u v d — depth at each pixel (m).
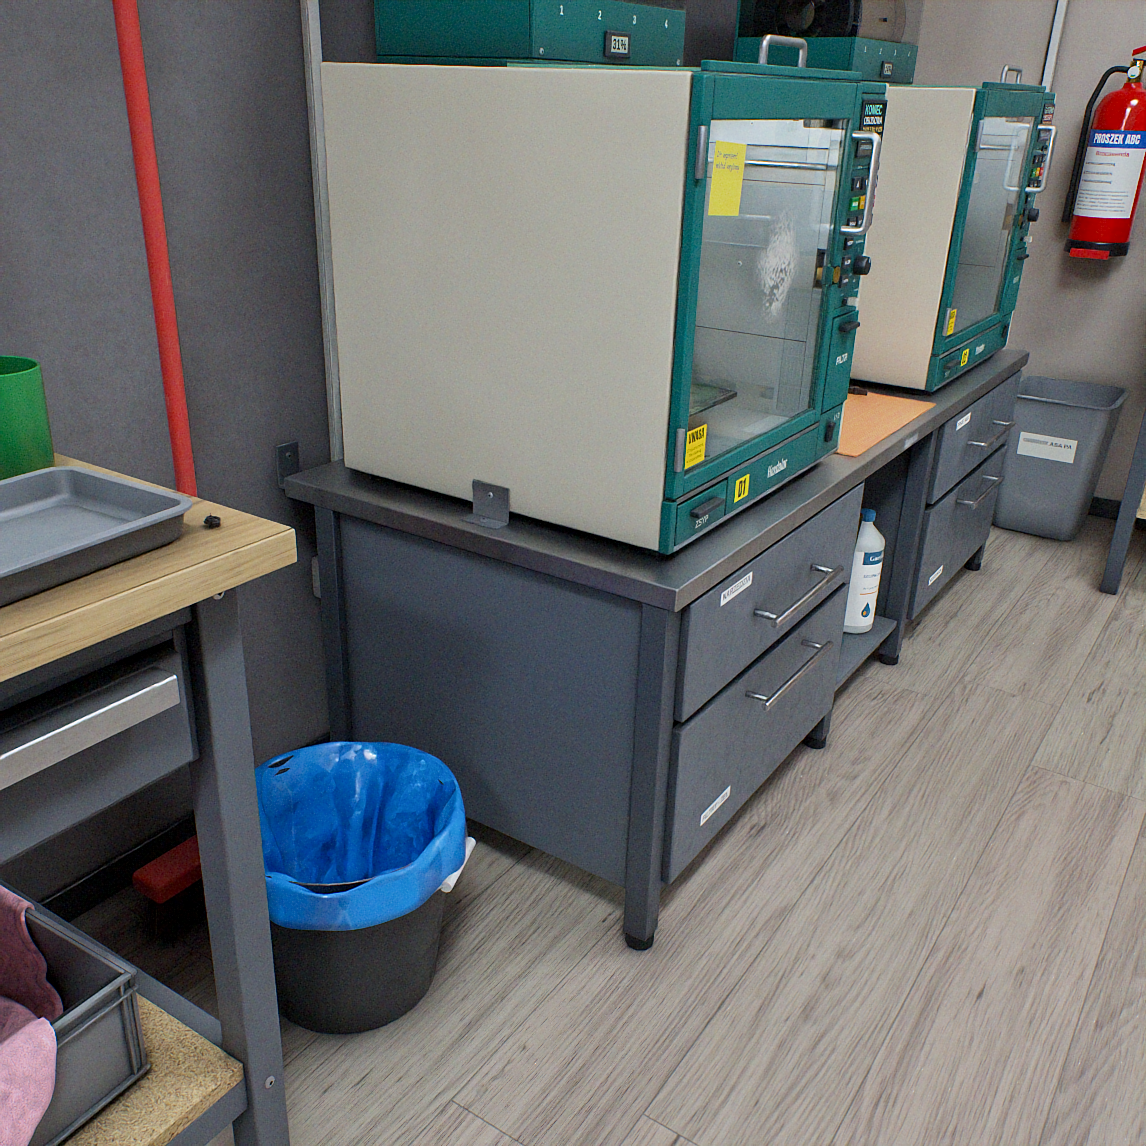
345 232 1.454
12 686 0.762
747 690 1.559
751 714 1.602
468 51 1.373
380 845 1.482
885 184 2.060
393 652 1.620
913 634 2.447
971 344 2.292
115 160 1.322
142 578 0.781
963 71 3.023
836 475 1.694
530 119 1.247
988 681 2.259
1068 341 3.092
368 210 1.420
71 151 1.275
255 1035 1.061
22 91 1.215
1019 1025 1.420
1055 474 2.941
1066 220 2.895
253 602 1.680
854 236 1.585
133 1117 1.012
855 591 2.161
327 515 1.582
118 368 1.391
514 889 1.624
